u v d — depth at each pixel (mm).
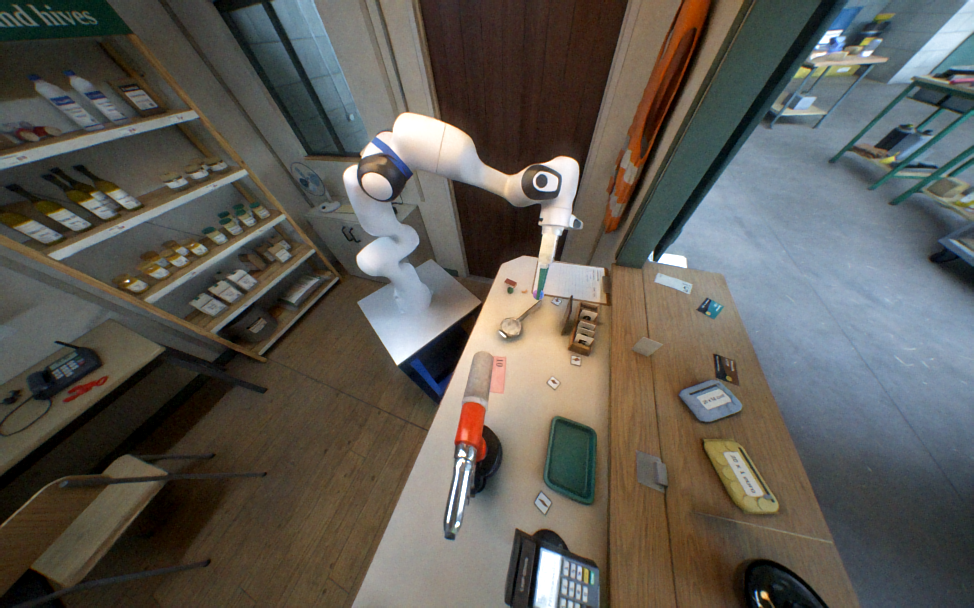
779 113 3899
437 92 1221
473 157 534
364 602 467
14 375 1147
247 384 1616
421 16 1010
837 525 1058
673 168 646
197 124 1512
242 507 1302
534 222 1621
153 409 1608
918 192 2326
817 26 445
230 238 1606
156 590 1124
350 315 2155
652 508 487
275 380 1794
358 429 1510
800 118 4243
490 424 654
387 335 982
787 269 2031
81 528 950
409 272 893
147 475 1054
